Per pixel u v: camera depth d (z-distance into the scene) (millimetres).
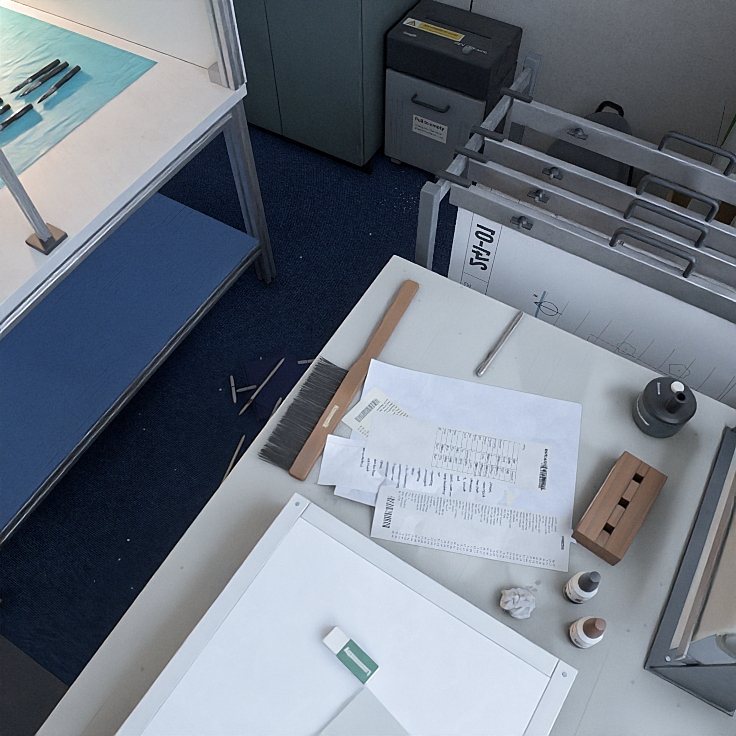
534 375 894
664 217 975
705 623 619
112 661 705
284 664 647
